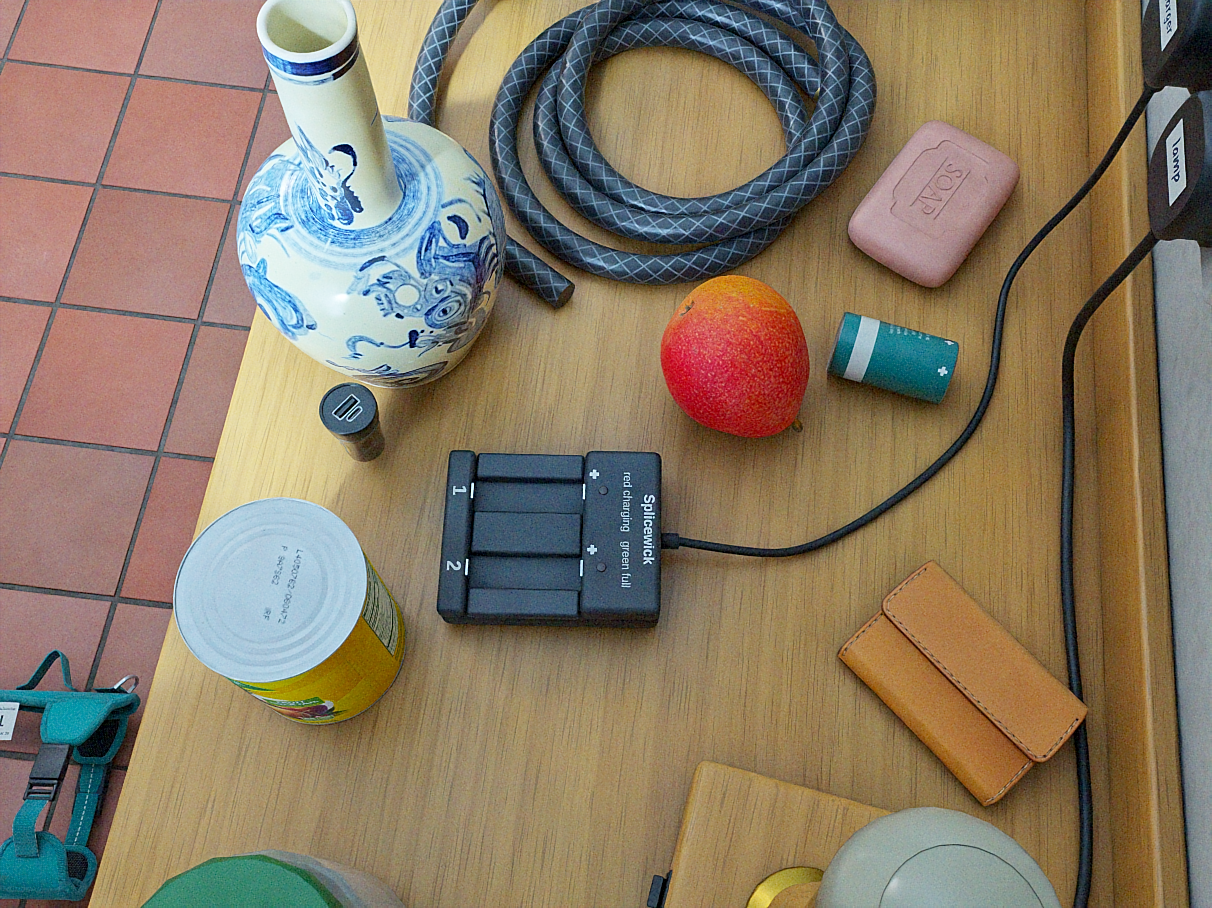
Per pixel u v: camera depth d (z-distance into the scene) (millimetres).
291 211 522
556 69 672
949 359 586
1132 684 527
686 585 575
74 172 1730
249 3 1852
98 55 1809
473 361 620
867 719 551
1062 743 531
